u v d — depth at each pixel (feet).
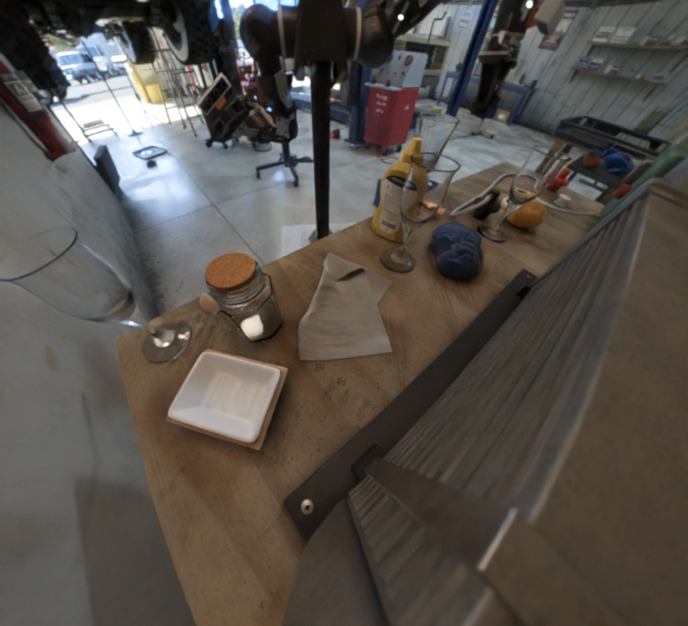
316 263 1.370
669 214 0.542
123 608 0.991
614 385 0.236
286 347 1.030
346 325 1.085
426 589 0.171
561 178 2.088
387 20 1.356
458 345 1.008
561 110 14.152
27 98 2.613
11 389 1.144
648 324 0.292
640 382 0.238
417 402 0.855
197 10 5.122
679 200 0.596
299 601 0.278
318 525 0.631
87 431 1.494
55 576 0.845
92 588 0.936
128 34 7.697
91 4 4.353
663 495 0.171
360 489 0.563
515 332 0.700
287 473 0.746
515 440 0.270
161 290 4.778
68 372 1.626
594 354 0.277
